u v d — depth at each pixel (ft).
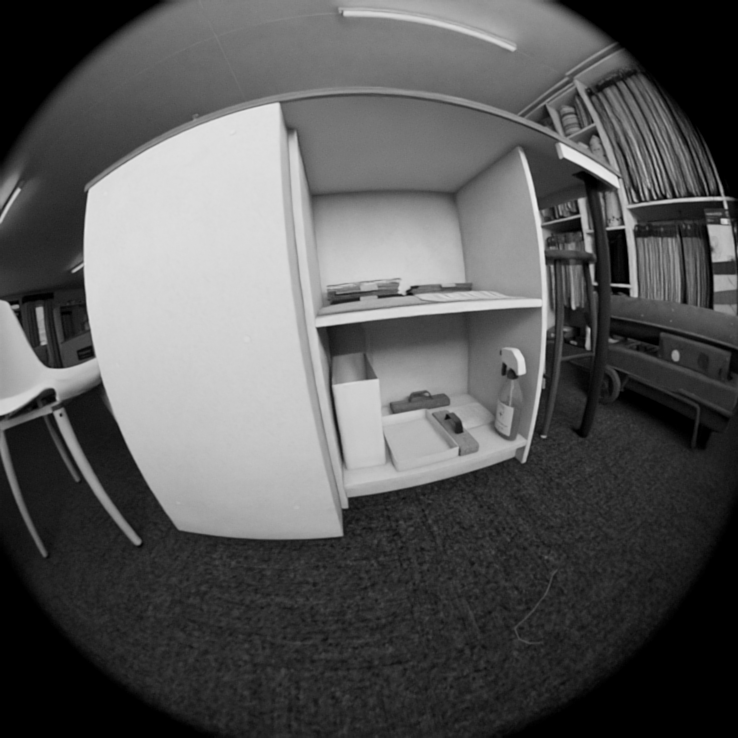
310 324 1.434
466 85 3.495
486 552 1.178
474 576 1.028
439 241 2.579
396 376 2.940
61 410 0.917
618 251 3.148
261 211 0.980
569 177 1.437
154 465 1.262
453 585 1.007
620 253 3.115
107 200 0.781
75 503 1.235
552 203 2.025
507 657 0.419
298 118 0.993
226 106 3.643
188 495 1.345
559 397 2.936
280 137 0.895
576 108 2.185
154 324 1.047
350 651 0.661
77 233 5.465
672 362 1.271
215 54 1.682
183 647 0.458
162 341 1.076
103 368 1.055
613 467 1.373
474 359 2.812
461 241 2.595
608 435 1.802
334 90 0.799
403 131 1.234
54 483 1.334
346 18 1.471
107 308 0.972
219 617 0.774
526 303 1.534
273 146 0.887
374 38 2.118
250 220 0.986
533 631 0.506
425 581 1.083
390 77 3.548
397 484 1.968
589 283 1.890
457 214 2.506
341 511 1.781
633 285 2.920
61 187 2.412
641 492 0.935
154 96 2.021
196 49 1.293
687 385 0.995
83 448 2.403
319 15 1.315
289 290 1.094
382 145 1.430
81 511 1.178
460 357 2.963
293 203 1.238
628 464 1.293
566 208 4.334
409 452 2.062
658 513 0.641
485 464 2.033
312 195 2.308
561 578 0.747
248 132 0.841
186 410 1.187
